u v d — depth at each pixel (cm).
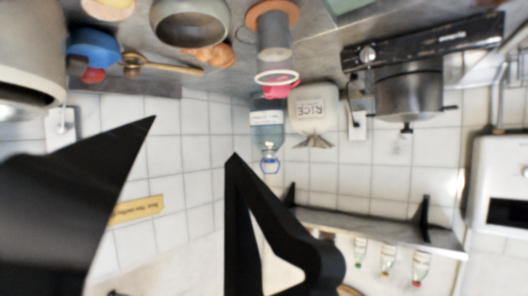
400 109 44.7
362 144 81.2
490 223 47.6
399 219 73.1
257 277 9.2
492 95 50.0
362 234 67.5
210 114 89.2
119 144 5.7
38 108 22.2
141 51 44.0
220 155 94.8
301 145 78.8
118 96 60.7
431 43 32.2
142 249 69.0
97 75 43.9
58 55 22.5
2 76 16.0
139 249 68.2
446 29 30.0
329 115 71.2
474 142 53.0
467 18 28.7
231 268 8.9
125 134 6.3
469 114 54.6
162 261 75.9
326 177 94.6
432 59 33.8
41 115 25.3
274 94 68.9
